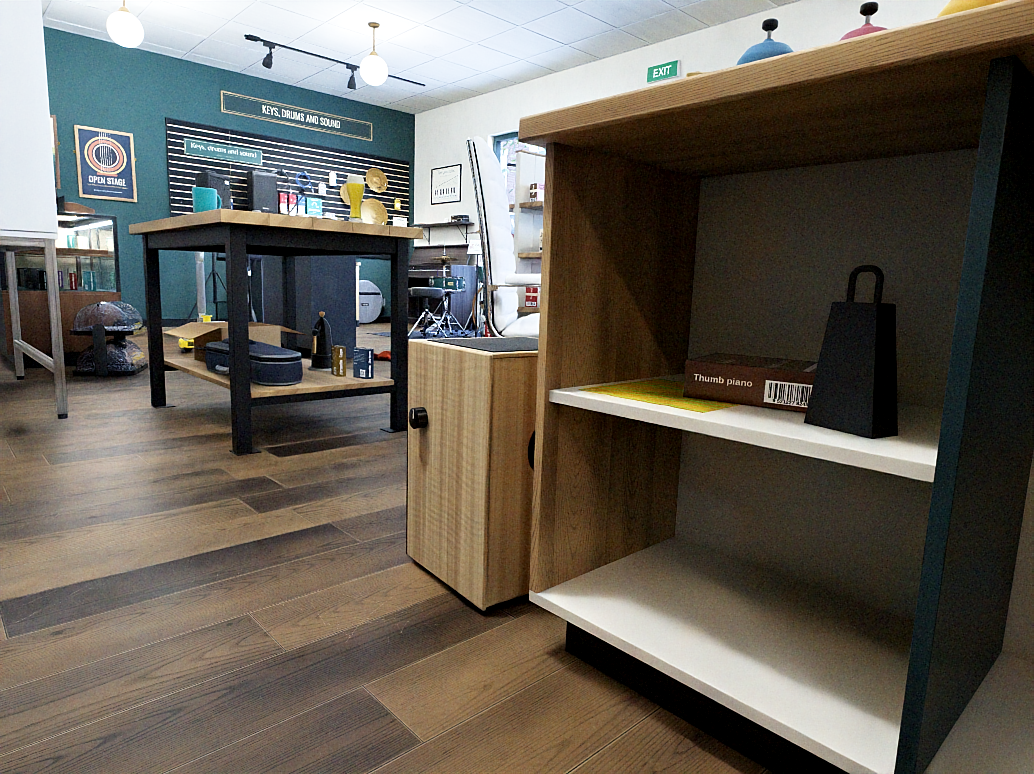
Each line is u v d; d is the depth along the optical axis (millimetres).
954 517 620
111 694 929
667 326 1191
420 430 1314
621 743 864
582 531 1103
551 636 1121
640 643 909
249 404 2179
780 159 1010
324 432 2548
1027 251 681
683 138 891
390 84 7729
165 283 7229
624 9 5433
